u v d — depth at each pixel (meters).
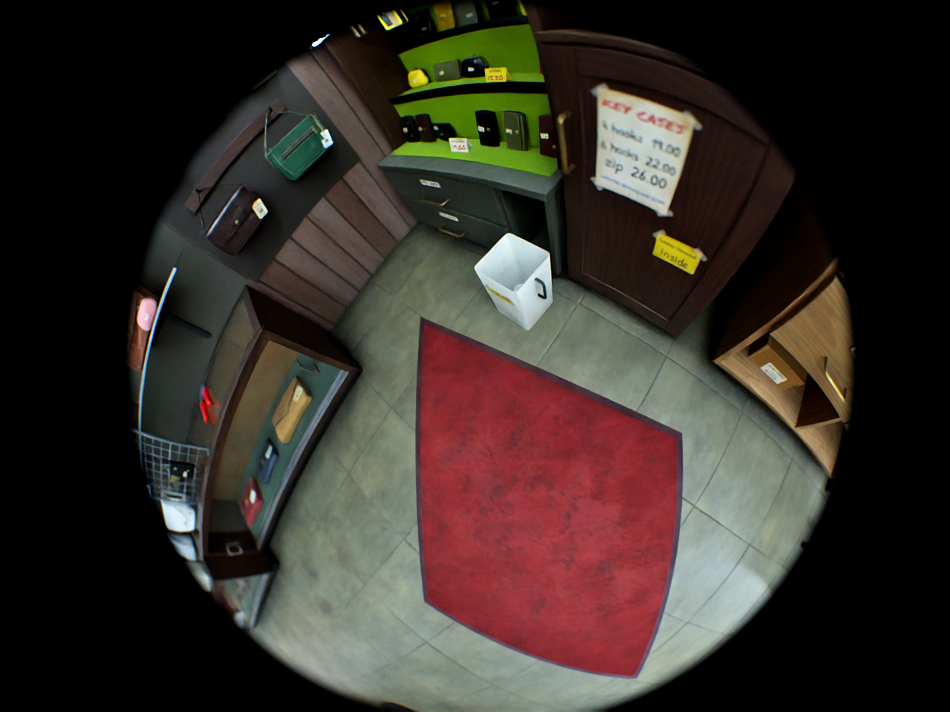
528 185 0.513
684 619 0.426
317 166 0.635
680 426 0.647
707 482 0.571
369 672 0.573
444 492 0.774
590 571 0.591
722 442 0.589
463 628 0.614
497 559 0.671
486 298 0.934
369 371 0.986
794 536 0.344
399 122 0.679
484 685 0.494
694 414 0.642
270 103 0.323
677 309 0.569
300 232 0.745
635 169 0.333
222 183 0.386
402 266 1.101
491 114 0.498
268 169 0.498
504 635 0.573
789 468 0.460
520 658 0.528
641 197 0.379
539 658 0.512
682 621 0.425
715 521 0.524
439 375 0.891
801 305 0.233
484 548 0.691
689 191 0.294
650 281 0.564
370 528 0.803
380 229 1.025
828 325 0.180
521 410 0.787
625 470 0.656
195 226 0.381
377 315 1.057
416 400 0.894
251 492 0.832
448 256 1.042
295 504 0.920
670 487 0.602
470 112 0.536
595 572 0.586
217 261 0.521
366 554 0.776
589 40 0.144
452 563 0.697
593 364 0.772
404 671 0.565
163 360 0.434
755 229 0.239
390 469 0.848
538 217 0.810
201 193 0.330
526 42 0.308
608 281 0.692
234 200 0.414
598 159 0.365
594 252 0.624
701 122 0.173
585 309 0.826
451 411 0.844
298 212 0.689
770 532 0.416
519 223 0.748
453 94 0.484
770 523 0.430
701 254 0.381
